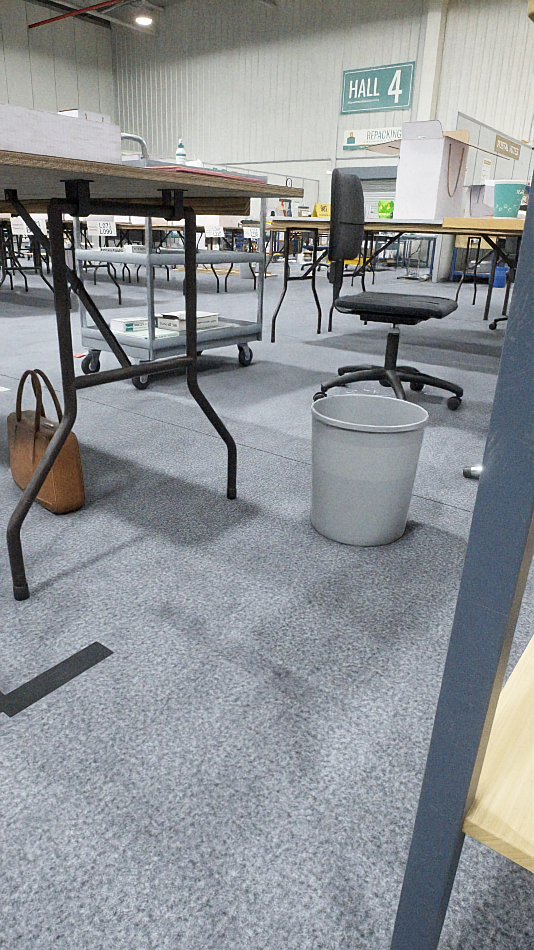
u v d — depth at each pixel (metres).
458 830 0.392
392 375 2.479
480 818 0.396
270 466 1.854
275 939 0.608
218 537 1.415
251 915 0.629
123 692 0.932
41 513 1.501
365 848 0.704
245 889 0.655
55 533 1.406
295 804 0.757
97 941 0.600
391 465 1.313
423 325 4.956
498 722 0.477
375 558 1.347
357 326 4.762
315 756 0.829
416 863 0.423
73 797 0.755
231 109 22.866
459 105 18.036
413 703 0.930
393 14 18.393
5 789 0.762
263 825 0.729
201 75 23.291
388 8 18.462
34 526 1.435
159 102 24.904
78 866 0.672
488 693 0.348
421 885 0.426
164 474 1.766
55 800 0.750
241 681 0.964
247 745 0.843
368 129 19.876
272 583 1.238
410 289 8.363
